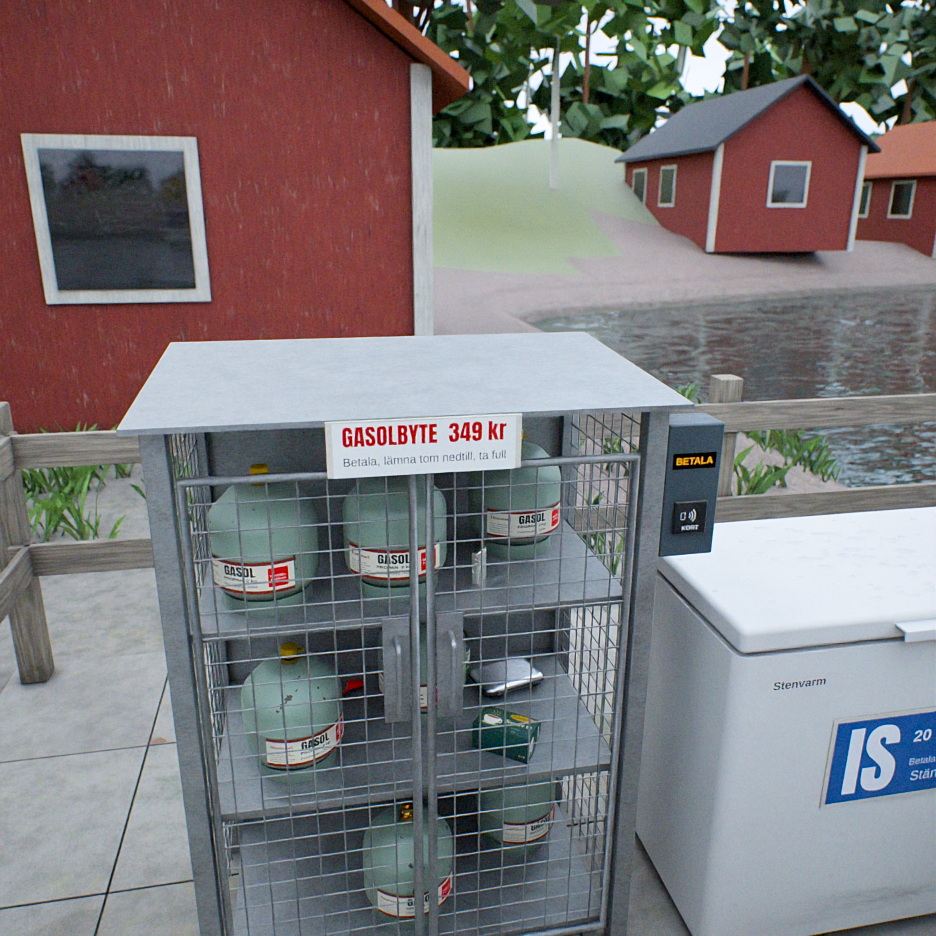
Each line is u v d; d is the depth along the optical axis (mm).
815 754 1657
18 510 2659
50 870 2044
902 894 1838
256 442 1818
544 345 1774
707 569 1778
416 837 1610
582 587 1602
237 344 1732
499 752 1707
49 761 2445
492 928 1780
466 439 1315
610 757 1663
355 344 1751
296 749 1582
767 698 1588
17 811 2242
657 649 1918
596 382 1501
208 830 1507
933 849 1814
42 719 2647
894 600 1641
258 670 1623
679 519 1498
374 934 1671
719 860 1700
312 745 1509
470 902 1846
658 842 1976
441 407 1340
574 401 1386
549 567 1691
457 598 1555
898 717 1668
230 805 1564
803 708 1614
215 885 1548
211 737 1456
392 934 1764
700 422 1462
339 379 1489
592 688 2829
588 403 1376
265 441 1821
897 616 1589
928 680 1657
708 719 1681
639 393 1438
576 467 1962
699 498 1500
